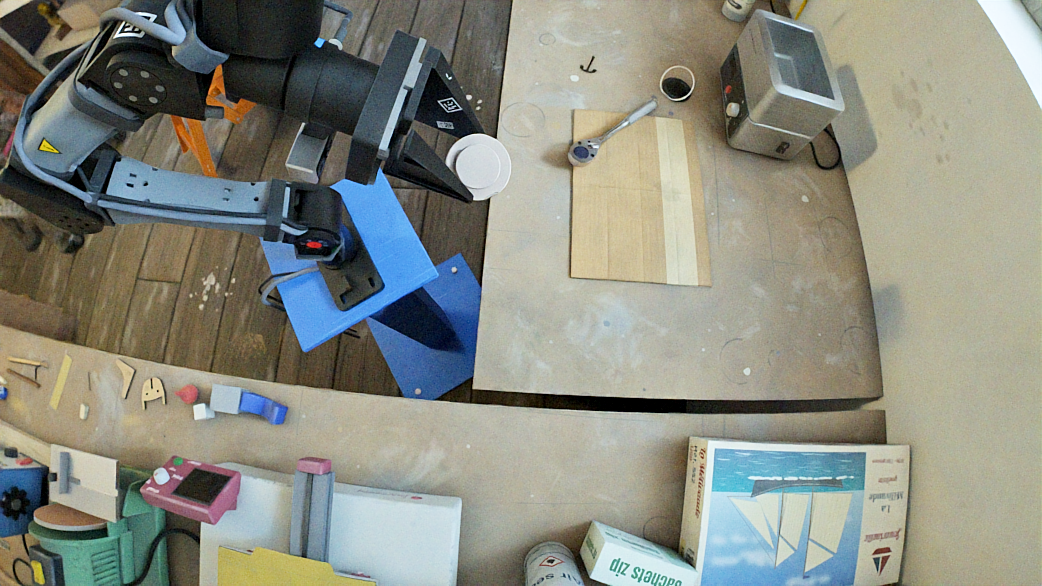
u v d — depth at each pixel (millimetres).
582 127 611
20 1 973
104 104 187
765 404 829
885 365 509
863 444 451
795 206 588
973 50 329
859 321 536
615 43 674
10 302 939
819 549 390
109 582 320
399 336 1295
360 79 239
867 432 487
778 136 553
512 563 439
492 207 571
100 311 1289
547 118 619
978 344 351
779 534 397
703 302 538
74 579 281
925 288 444
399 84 248
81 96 174
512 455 477
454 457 474
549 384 503
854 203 596
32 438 425
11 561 361
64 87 188
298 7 177
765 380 509
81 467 361
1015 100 283
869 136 552
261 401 477
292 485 404
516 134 608
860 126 571
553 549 422
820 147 626
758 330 529
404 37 254
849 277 556
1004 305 317
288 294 542
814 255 565
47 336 1115
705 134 621
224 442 465
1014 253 305
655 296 539
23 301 1000
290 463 463
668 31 691
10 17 1545
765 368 513
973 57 332
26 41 1791
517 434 484
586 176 585
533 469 472
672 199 578
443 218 1433
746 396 502
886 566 378
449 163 336
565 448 480
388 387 1259
